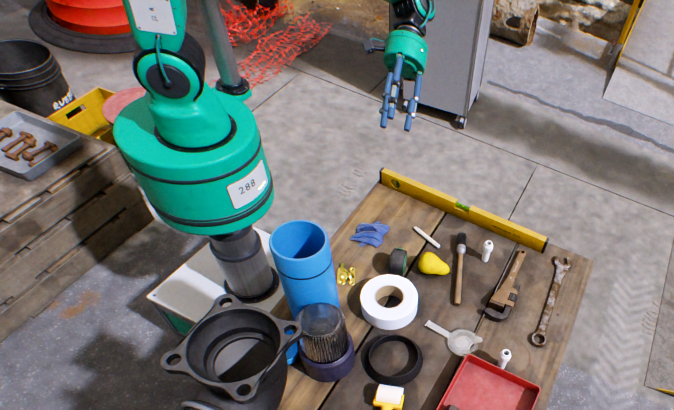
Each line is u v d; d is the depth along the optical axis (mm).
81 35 2924
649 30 4326
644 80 3826
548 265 1567
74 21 2902
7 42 2335
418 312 1379
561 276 1539
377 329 1325
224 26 1267
